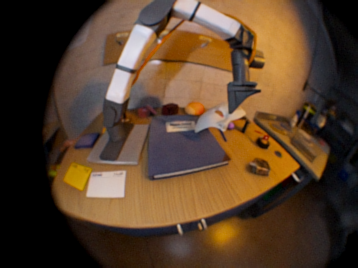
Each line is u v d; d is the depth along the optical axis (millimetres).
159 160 234
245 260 490
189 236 658
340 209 783
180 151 279
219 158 294
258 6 277
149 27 106
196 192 215
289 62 662
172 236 612
